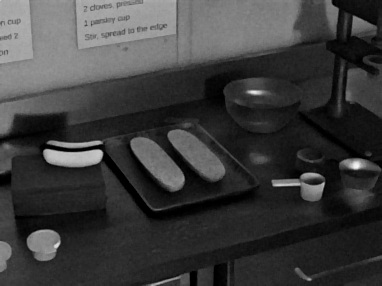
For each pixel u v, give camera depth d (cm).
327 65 227.6
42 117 202.1
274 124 192.2
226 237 156.9
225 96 196.7
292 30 221.8
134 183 176.7
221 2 210.2
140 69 209.6
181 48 211.1
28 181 167.5
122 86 206.7
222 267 163.4
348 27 191.5
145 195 171.9
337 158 183.6
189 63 213.8
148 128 202.2
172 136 190.1
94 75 205.6
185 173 179.8
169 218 164.0
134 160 186.4
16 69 197.3
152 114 209.5
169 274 151.9
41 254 154.6
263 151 188.3
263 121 191.3
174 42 210.0
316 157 177.5
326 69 228.0
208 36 213.0
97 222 163.9
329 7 223.1
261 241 156.9
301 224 159.8
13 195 164.7
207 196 170.4
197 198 169.9
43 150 171.5
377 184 172.4
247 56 217.5
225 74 216.5
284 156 185.6
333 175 176.7
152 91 210.5
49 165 173.4
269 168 180.9
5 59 194.7
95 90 204.4
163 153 182.5
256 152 188.0
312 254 164.4
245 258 158.3
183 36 209.9
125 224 162.8
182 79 212.3
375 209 164.6
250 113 191.2
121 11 200.5
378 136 190.0
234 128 199.9
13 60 195.5
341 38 193.0
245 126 196.1
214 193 171.4
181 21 207.9
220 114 207.6
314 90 218.7
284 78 224.0
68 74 202.8
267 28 218.6
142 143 187.5
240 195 170.9
